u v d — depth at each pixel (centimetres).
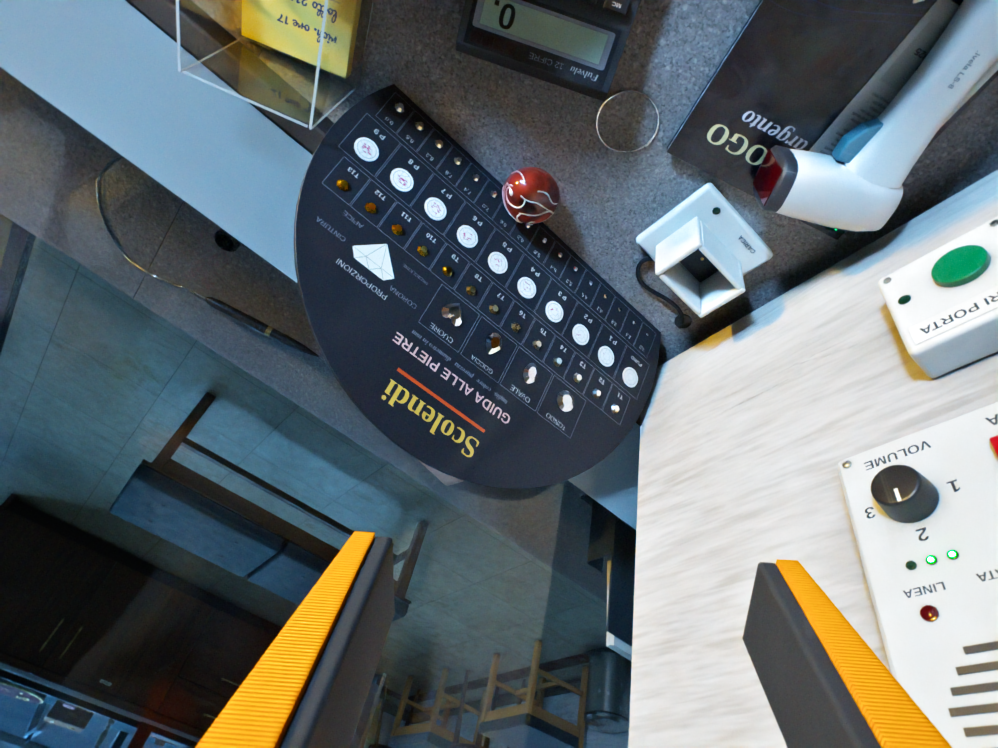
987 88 41.9
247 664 384.4
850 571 34.2
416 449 43.7
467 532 285.8
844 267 49.6
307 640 5.1
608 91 43.6
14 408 281.9
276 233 45.1
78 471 313.0
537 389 50.9
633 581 70.9
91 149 58.4
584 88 43.8
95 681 330.8
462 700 391.9
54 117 56.7
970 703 23.8
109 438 285.2
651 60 44.4
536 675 339.9
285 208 46.9
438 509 276.5
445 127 50.7
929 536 28.7
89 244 67.0
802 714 5.3
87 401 267.0
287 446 263.4
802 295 51.5
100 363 246.3
